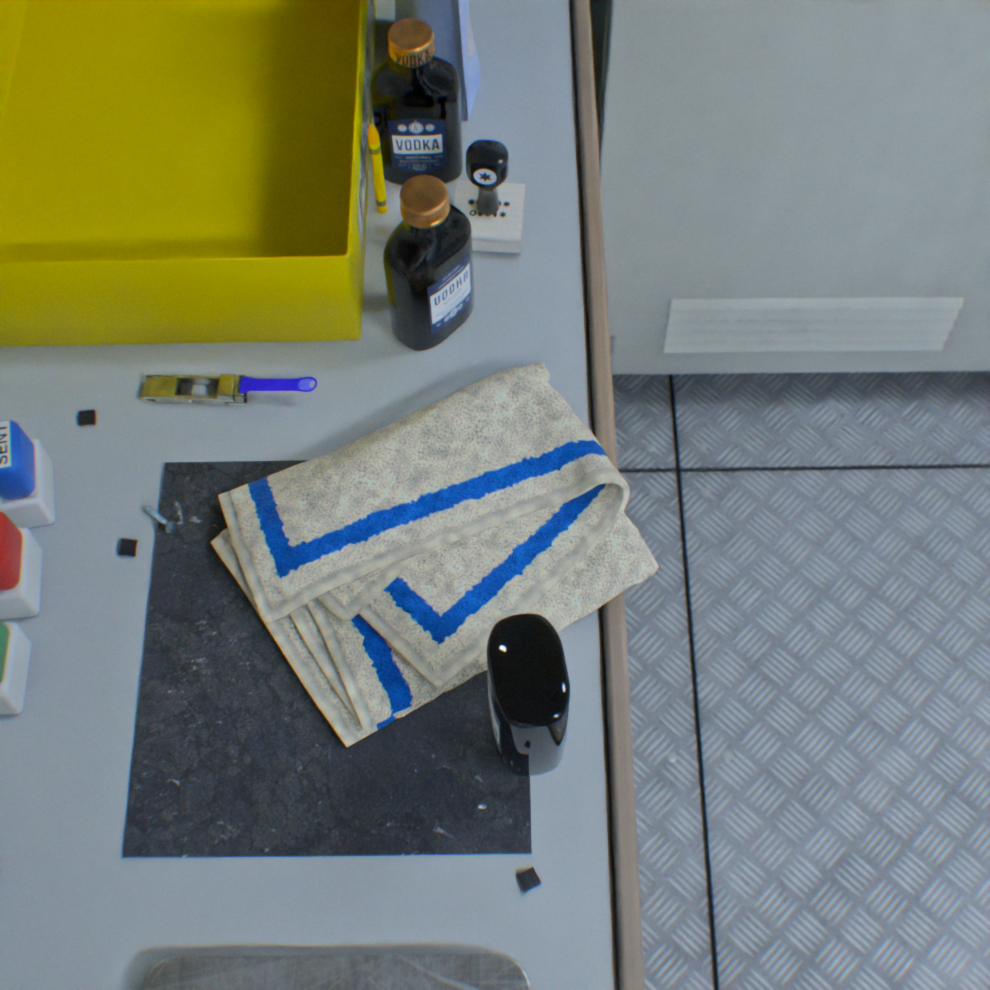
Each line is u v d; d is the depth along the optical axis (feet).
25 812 2.872
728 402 6.196
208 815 2.863
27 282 3.166
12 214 3.576
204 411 3.312
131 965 2.732
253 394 3.333
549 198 3.600
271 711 2.965
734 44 4.318
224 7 3.910
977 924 5.156
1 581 2.927
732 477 6.025
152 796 2.881
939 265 5.301
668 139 4.690
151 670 3.008
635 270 5.313
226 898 2.793
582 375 3.354
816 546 5.874
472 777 2.900
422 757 2.919
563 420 3.146
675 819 5.348
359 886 2.804
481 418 3.160
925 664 5.631
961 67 4.403
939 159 4.781
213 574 3.111
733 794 5.392
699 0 4.162
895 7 4.186
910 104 4.549
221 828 2.851
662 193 4.929
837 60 4.378
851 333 5.679
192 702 2.975
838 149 4.737
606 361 3.342
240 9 3.906
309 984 2.660
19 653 2.948
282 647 3.005
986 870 5.248
